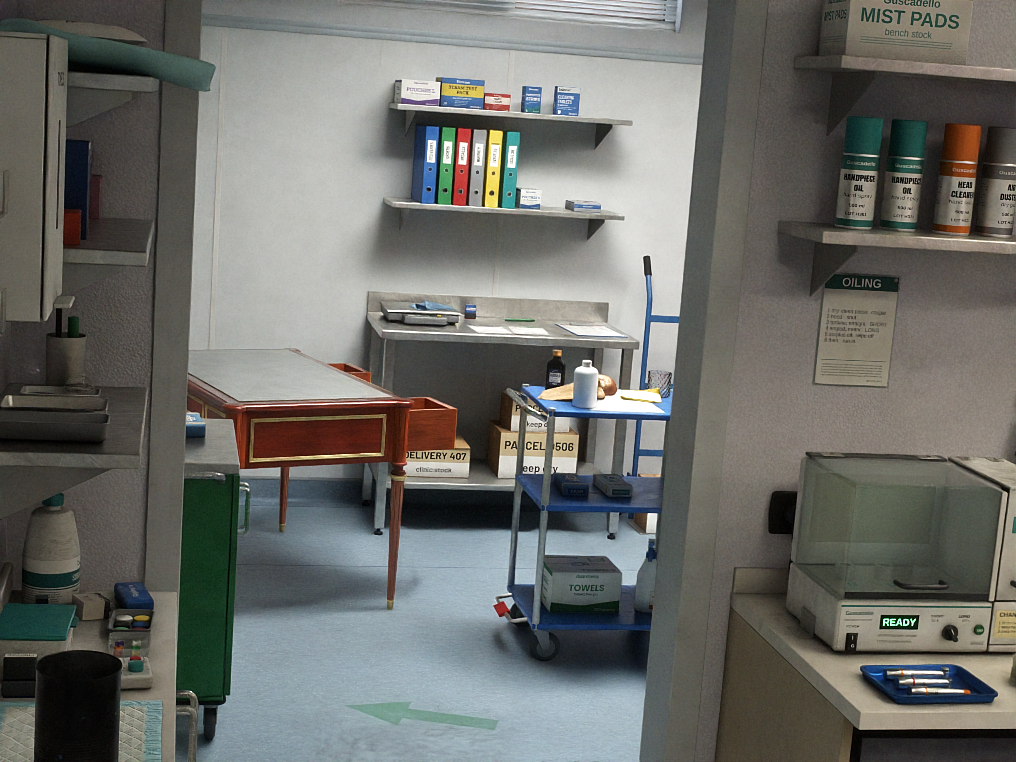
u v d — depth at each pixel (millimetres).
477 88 6712
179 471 2886
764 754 2934
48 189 1920
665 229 7240
